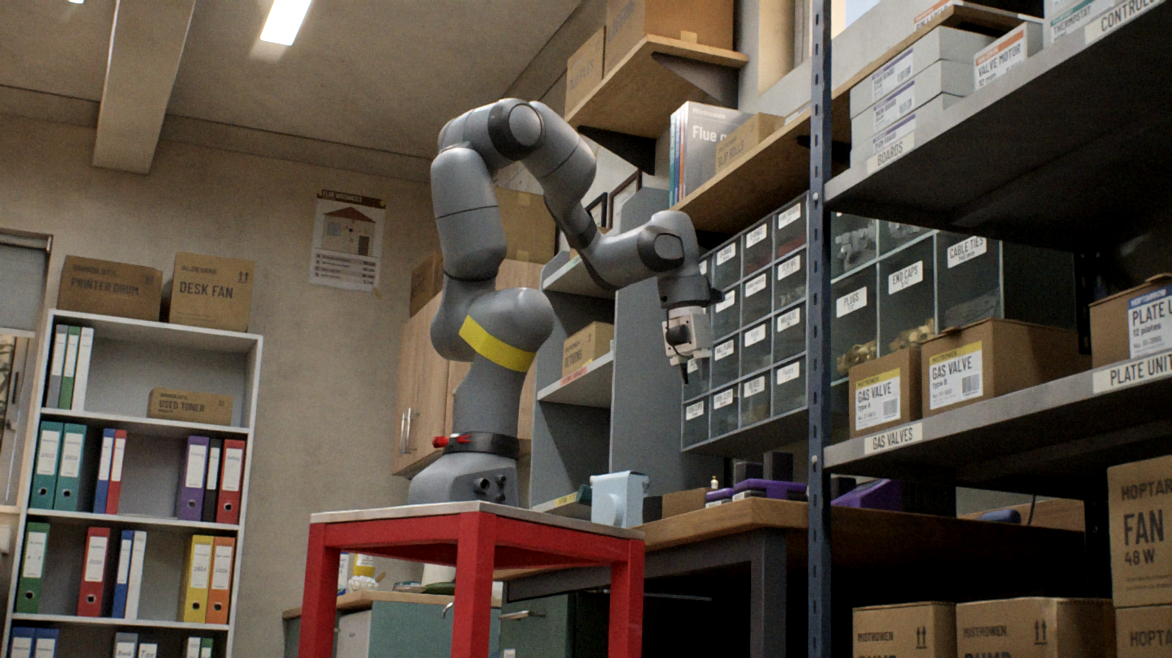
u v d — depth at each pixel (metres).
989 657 1.790
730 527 2.223
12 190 5.938
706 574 2.959
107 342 5.903
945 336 1.956
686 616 2.980
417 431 5.512
